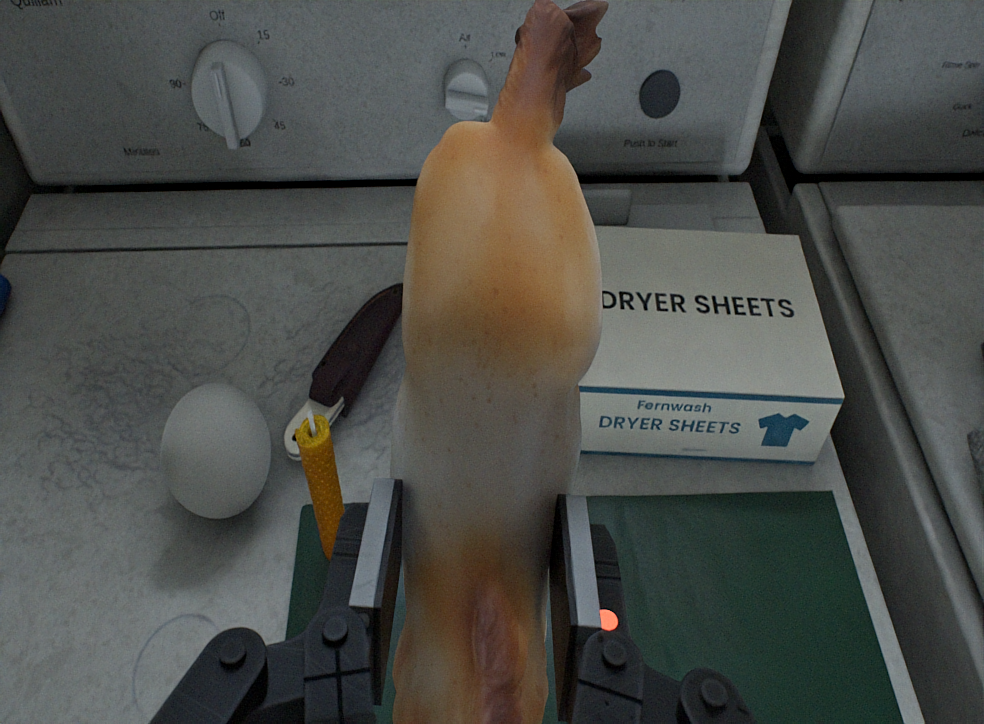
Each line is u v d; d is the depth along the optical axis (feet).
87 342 1.891
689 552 1.589
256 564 1.566
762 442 1.672
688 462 1.715
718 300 1.716
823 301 2.093
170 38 1.918
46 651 1.460
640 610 1.517
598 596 0.524
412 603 0.595
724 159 2.205
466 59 1.984
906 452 1.736
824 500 1.661
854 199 2.226
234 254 2.069
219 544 1.590
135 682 1.430
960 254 1.984
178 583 1.541
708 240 1.825
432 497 0.571
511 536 0.566
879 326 1.876
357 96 2.040
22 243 2.086
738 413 1.614
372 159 2.166
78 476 1.677
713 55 1.999
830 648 1.478
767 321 1.683
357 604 0.483
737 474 1.699
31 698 1.411
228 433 1.483
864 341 1.921
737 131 2.147
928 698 1.630
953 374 1.760
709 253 1.800
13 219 2.267
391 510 0.553
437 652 0.558
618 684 0.448
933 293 1.904
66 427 1.749
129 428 1.750
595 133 2.137
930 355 1.791
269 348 1.886
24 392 1.804
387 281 2.018
